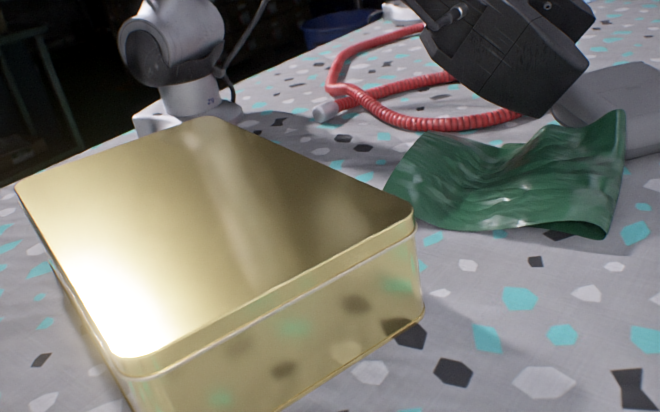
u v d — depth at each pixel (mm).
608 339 298
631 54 678
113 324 261
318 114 630
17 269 462
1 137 3290
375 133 591
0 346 376
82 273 304
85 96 4780
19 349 370
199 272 287
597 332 304
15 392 335
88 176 424
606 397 267
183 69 630
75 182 418
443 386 288
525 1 460
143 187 391
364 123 621
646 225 379
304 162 384
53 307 406
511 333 313
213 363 259
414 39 901
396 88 680
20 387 338
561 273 350
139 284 286
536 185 406
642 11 833
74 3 6493
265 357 275
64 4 6408
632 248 360
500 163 478
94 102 4565
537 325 315
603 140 432
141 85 4782
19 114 3347
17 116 3340
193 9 637
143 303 271
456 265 374
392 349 317
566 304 326
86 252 324
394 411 280
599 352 292
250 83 831
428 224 423
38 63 6286
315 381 299
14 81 3187
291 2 4737
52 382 338
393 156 536
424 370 300
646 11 830
